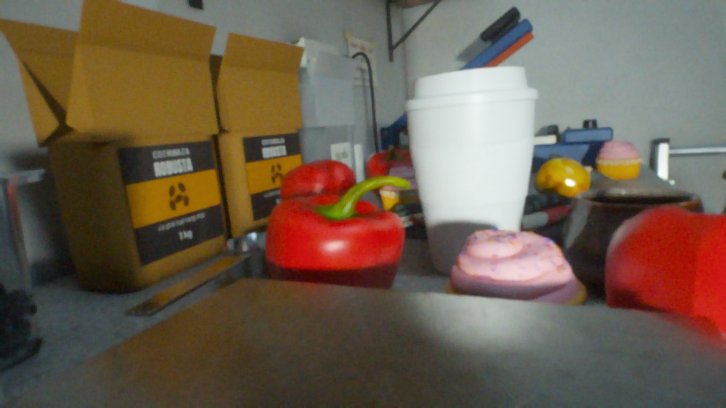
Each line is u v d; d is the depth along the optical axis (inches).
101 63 12.05
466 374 4.28
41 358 9.55
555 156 24.34
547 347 4.65
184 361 5.01
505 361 4.45
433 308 5.85
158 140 13.86
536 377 4.14
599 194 11.44
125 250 12.88
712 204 41.28
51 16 15.40
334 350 4.97
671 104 40.85
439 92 11.03
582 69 43.14
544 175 20.56
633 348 4.49
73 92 11.88
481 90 10.65
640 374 4.05
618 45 41.50
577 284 7.61
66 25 15.86
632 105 42.12
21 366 9.26
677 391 3.77
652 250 6.30
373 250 9.02
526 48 44.74
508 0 44.43
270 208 19.63
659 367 4.13
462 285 7.70
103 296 13.18
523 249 7.69
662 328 4.83
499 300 5.92
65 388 4.66
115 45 12.41
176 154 14.53
